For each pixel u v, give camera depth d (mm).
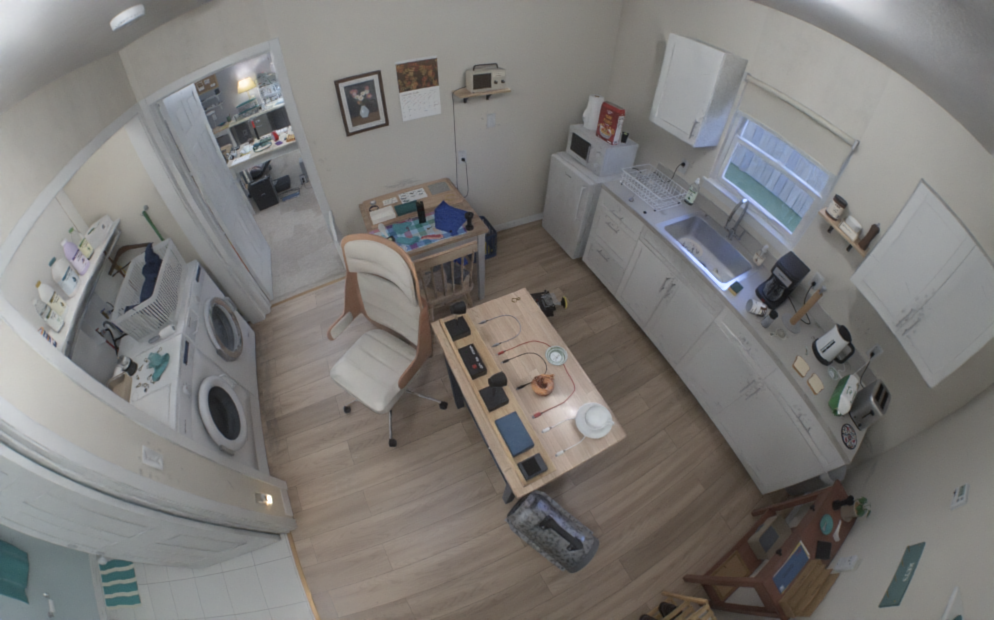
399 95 1895
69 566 711
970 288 472
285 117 4935
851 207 1155
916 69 337
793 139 1322
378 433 2099
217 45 1082
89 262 1065
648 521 1760
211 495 1074
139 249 1584
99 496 524
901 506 676
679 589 1473
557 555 1443
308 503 1778
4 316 252
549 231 3216
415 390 2296
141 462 738
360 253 1567
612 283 2667
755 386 1621
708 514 1747
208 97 3817
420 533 1732
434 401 2162
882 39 362
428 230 2175
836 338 1283
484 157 2592
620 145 2273
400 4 1426
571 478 1950
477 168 2647
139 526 720
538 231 3325
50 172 435
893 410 1100
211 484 1113
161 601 1097
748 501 1762
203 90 3664
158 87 1023
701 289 1833
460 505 1846
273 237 3301
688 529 1703
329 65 1538
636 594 1488
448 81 1969
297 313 2673
